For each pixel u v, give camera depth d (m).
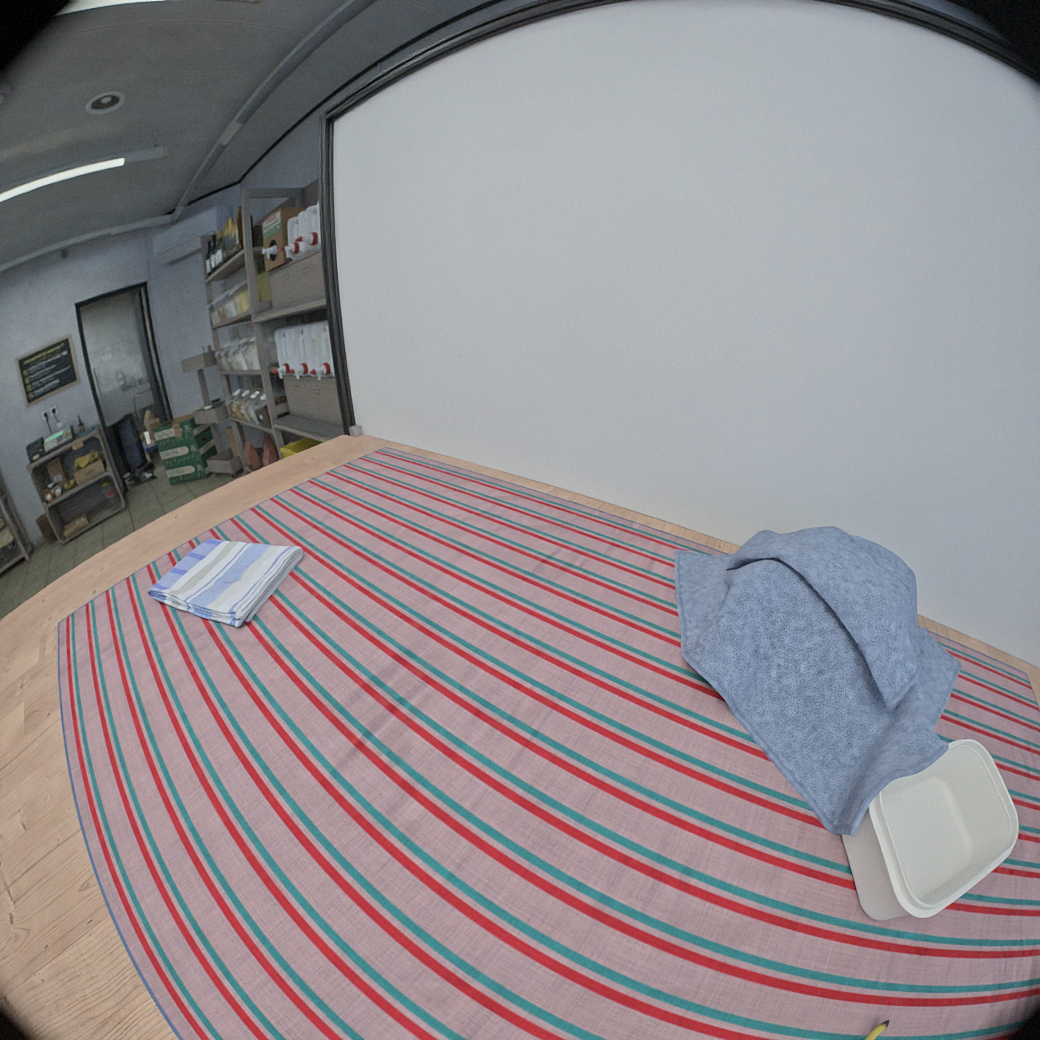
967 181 0.132
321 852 0.226
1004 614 0.310
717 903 0.192
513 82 0.379
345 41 0.705
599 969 0.164
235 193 1.930
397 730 0.330
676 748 0.312
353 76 1.004
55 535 2.005
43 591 0.427
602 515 0.659
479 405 0.763
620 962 0.166
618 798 0.277
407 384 0.852
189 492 2.652
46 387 1.675
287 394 2.070
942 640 0.370
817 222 0.304
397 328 0.788
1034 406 0.200
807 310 0.372
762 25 0.155
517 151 0.456
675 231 0.417
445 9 0.615
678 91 0.289
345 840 0.238
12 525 1.539
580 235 0.491
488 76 0.386
